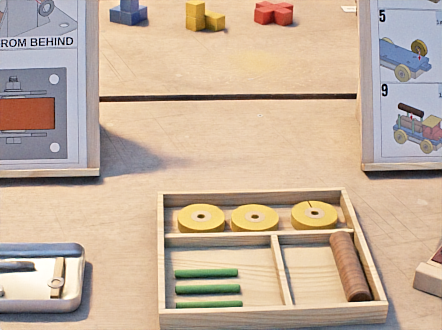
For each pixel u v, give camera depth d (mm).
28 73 905
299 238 800
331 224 818
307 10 1450
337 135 1022
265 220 819
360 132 940
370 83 936
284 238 799
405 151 941
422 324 705
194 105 1089
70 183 906
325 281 752
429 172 945
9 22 902
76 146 912
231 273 752
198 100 1125
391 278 765
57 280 733
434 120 943
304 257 785
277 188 906
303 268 769
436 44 941
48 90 908
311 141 1006
